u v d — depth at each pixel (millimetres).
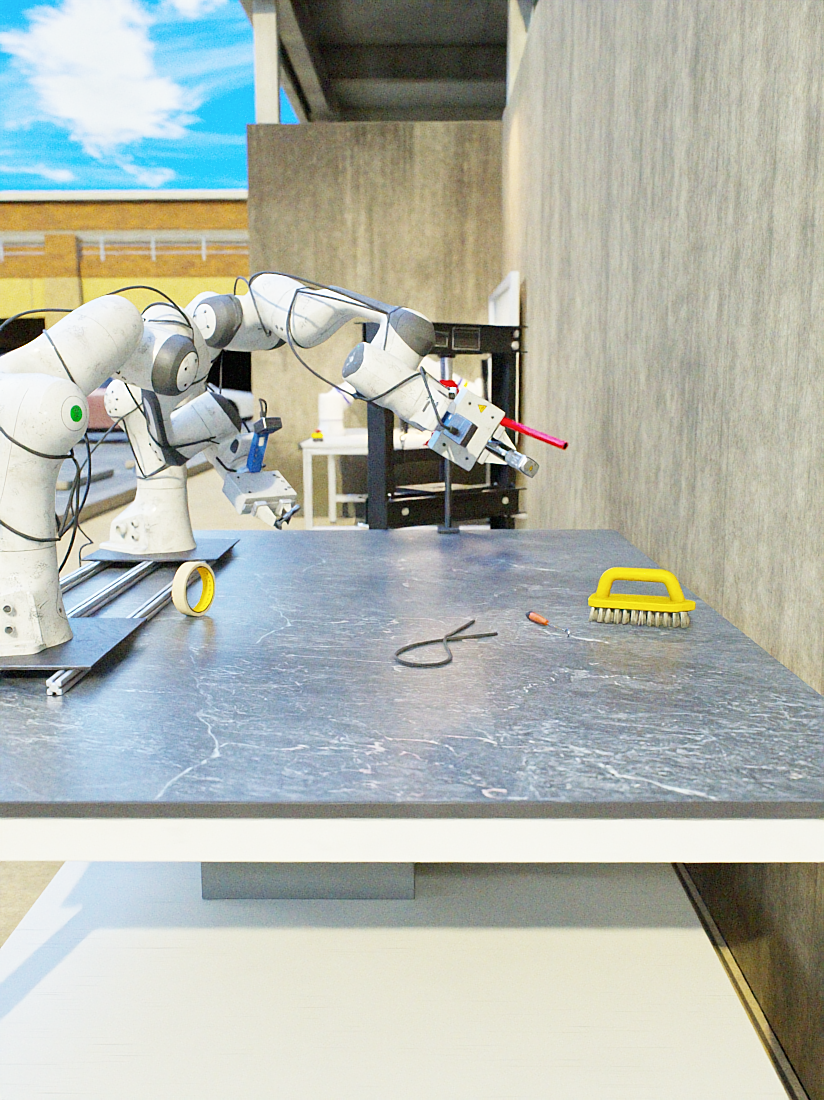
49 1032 1464
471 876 1920
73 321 1607
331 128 8306
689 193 2418
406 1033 1459
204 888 1836
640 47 2963
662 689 1404
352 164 8347
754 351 1943
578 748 1181
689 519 2426
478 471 8720
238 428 2201
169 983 1582
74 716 1300
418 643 1636
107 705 1344
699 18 2325
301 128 8309
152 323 1787
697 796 1044
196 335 1884
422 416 1837
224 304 2083
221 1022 1486
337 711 1316
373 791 1060
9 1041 1444
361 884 1831
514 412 3535
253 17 8465
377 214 8406
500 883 1893
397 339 1899
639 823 1046
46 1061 1401
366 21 12181
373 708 1328
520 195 6711
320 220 8417
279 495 2145
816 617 1637
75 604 1953
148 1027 1475
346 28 12421
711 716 1291
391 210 8400
